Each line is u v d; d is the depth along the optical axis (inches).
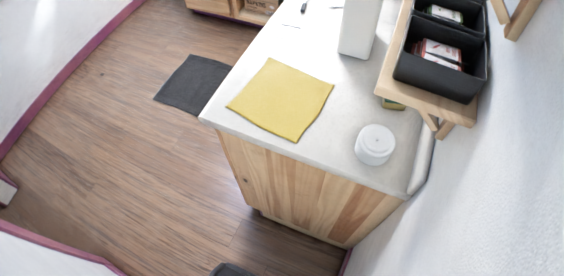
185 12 104.48
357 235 48.84
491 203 12.88
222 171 71.09
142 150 74.31
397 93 19.81
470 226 14.19
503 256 10.05
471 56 20.36
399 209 32.65
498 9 14.33
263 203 55.90
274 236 62.81
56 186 68.60
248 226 64.04
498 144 14.31
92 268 46.85
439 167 23.80
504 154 13.27
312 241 62.08
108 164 72.17
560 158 8.60
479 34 19.33
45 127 78.79
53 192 67.66
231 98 35.74
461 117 18.76
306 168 34.81
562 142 8.74
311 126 33.49
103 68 90.81
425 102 19.34
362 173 30.39
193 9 105.24
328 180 35.03
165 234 62.91
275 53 39.60
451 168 20.74
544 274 7.21
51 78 83.90
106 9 95.31
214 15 101.60
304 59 38.93
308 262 59.72
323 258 60.08
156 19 103.17
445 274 14.61
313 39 40.98
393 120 33.73
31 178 69.66
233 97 35.82
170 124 78.41
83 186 68.79
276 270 58.95
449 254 15.28
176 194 68.01
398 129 33.08
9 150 74.49
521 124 12.38
